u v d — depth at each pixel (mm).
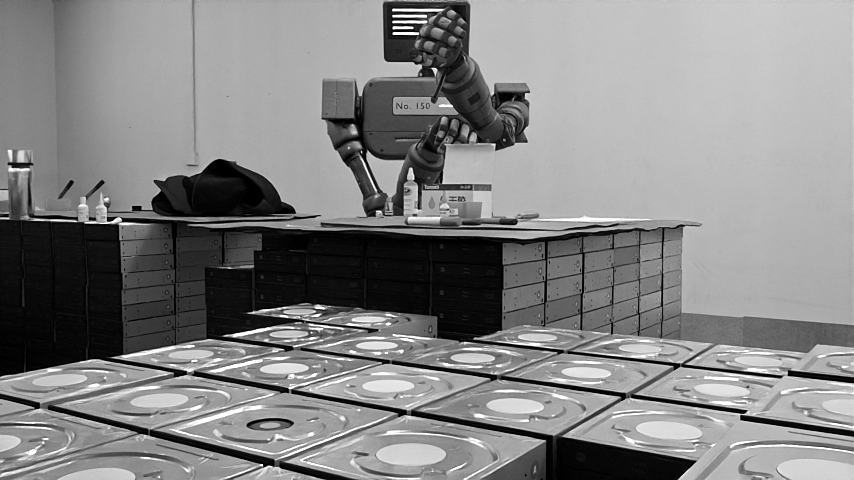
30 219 2439
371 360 1038
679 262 2276
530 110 4440
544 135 4400
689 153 3978
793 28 3696
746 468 498
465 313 1475
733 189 3872
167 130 6099
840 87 3602
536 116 4422
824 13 3624
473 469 628
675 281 2250
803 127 3692
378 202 3216
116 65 6399
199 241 2349
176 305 2294
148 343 2211
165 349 1101
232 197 2387
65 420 751
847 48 3580
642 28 4079
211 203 2371
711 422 760
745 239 3852
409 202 1802
